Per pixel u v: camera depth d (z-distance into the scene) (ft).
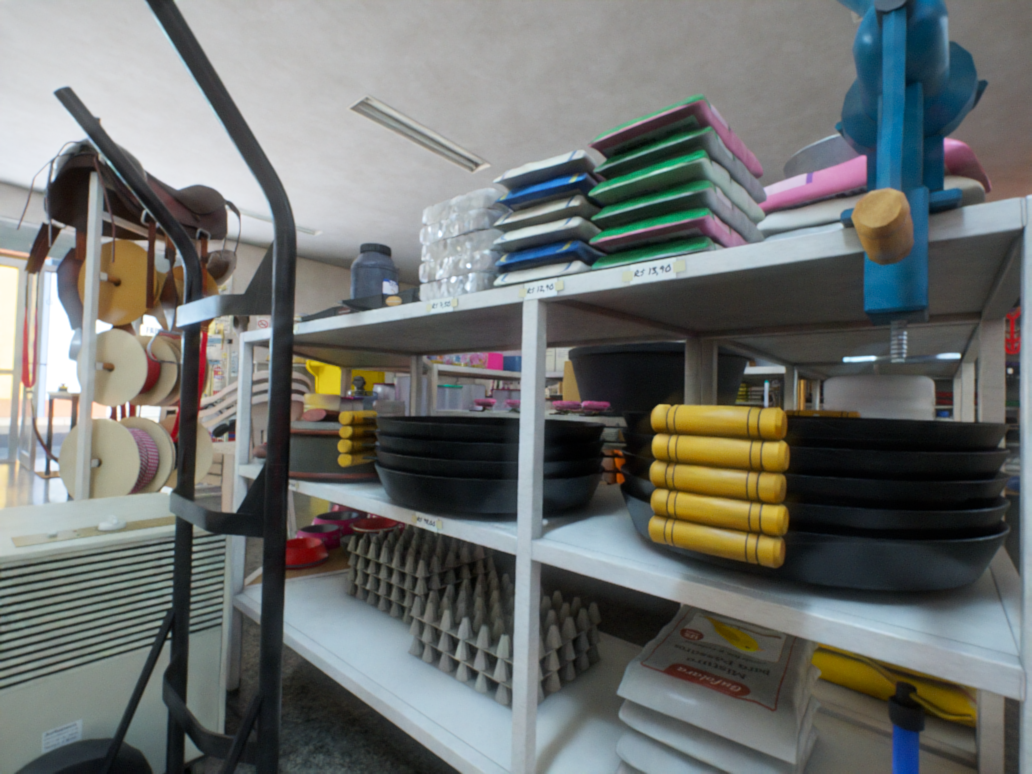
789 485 1.572
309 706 4.118
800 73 10.435
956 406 6.201
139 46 10.182
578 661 3.219
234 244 22.768
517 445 2.422
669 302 2.392
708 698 2.025
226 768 1.894
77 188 5.335
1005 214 1.240
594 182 2.222
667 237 1.898
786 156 13.861
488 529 2.349
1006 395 17.425
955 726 2.737
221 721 3.351
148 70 10.933
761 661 2.273
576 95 11.391
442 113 12.254
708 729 1.956
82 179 5.306
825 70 10.322
